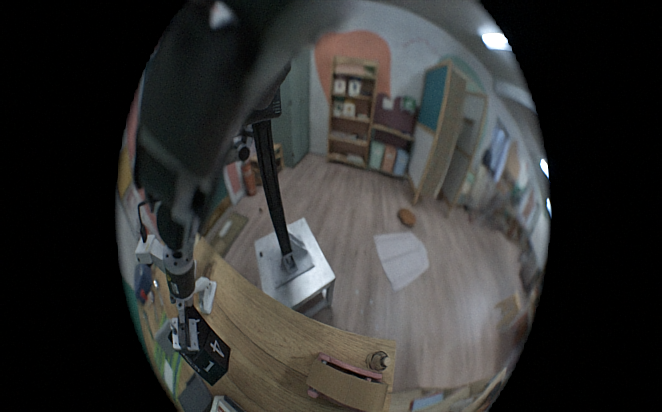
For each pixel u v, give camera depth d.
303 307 0.933
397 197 2.088
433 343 0.668
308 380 0.158
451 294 0.939
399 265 1.230
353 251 1.337
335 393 0.136
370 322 0.877
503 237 1.499
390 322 0.865
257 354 0.209
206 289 0.243
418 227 1.633
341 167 2.632
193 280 0.102
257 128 0.303
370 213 1.755
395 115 2.104
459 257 1.258
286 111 1.894
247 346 0.214
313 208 1.735
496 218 1.741
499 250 1.218
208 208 0.071
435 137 1.315
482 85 0.804
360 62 1.732
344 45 1.640
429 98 1.414
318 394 0.142
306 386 0.183
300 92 1.980
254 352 0.210
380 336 0.797
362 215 1.716
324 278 0.648
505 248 1.214
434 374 0.479
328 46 1.705
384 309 0.944
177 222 0.066
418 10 0.699
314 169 2.489
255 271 1.069
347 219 1.646
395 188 2.285
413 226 1.641
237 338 0.217
